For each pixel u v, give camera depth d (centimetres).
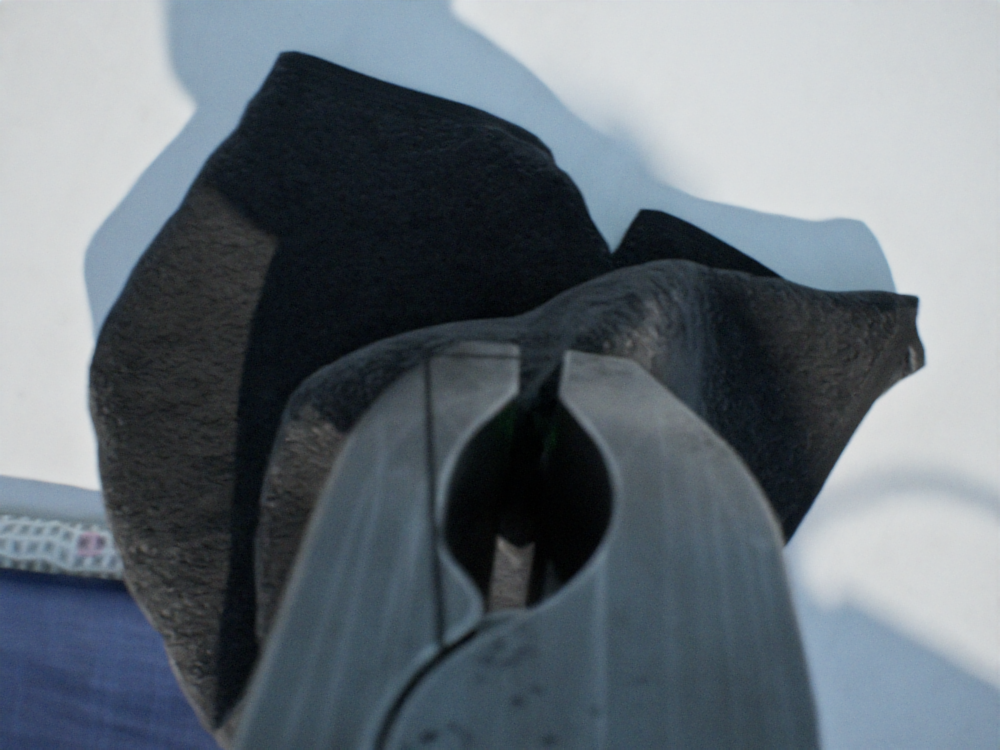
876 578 26.5
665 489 11.7
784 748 8.4
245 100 24.8
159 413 22.6
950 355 25.9
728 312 23.5
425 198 24.3
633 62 24.9
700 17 24.9
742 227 25.5
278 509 21.5
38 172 24.8
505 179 23.9
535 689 8.7
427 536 10.5
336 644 9.0
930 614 26.7
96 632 24.2
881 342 23.4
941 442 26.2
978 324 25.9
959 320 25.9
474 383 14.3
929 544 26.5
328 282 24.4
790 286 23.7
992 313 25.9
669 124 25.1
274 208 23.8
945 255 25.7
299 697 8.4
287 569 21.2
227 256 23.5
